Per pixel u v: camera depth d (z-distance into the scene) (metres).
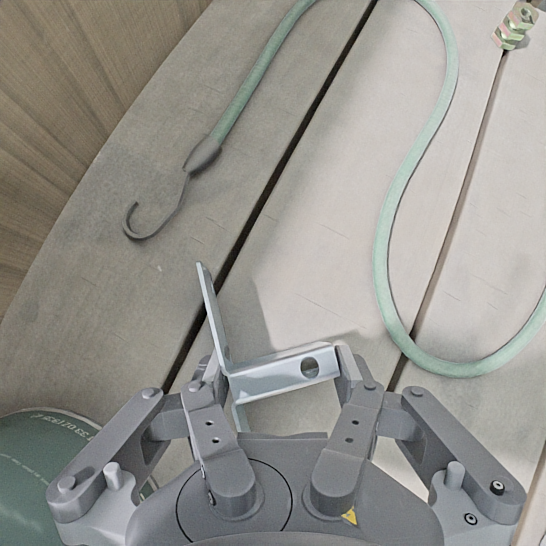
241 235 0.212
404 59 0.234
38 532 0.097
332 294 0.199
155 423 0.124
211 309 0.159
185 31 0.283
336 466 0.083
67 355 0.186
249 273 0.199
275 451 0.100
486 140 0.225
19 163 0.190
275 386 0.152
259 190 0.209
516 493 0.077
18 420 0.151
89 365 0.186
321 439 0.105
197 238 0.202
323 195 0.210
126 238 0.200
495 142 0.225
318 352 0.156
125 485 0.092
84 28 0.185
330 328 0.196
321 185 0.211
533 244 0.212
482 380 0.194
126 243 0.199
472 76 0.235
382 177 0.214
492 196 0.216
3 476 0.106
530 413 0.191
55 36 0.170
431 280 0.216
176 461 0.179
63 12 0.167
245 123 0.217
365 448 0.092
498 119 0.229
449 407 0.190
